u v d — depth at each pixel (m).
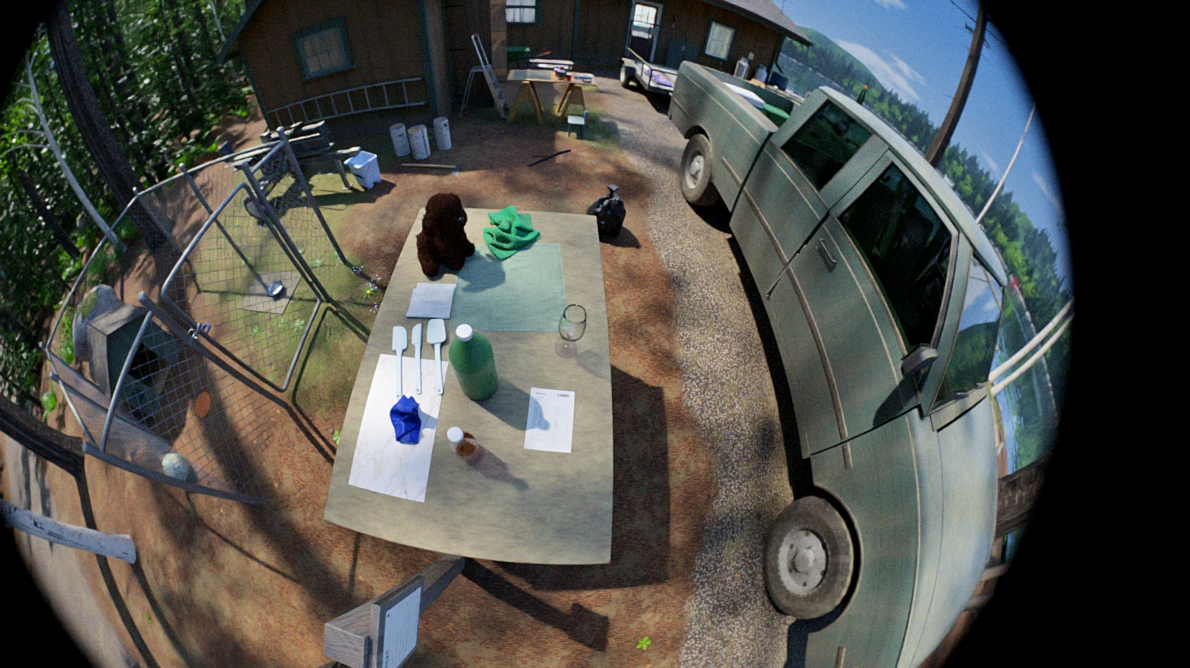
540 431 0.833
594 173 3.350
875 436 0.716
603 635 1.085
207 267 2.667
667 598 1.180
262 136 2.590
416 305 1.066
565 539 0.664
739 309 2.303
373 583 1.246
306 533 1.365
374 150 3.811
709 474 1.598
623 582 1.275
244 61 2.732
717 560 1.270
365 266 2.568
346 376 1.996
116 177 1.834
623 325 2.230
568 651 1.037
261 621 0.904
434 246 1.091
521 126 4.064
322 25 2.603
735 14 4.771
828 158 1.485
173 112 4.641
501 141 3.785
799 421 1.315
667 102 5.137
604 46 6.582
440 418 0.852
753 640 0.854
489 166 3.417
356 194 3.203
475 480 0.756
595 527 0.679
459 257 1.134
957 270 0.389
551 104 4.623
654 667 0.901
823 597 0.596
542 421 0.849
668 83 4.466
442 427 0.838
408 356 0.961
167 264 2.772
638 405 1.892
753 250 1.927
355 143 4.013
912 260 1.161
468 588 1.279
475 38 3.530
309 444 1.699
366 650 0.318
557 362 0.952
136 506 1.038
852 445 0.845
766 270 1.767
